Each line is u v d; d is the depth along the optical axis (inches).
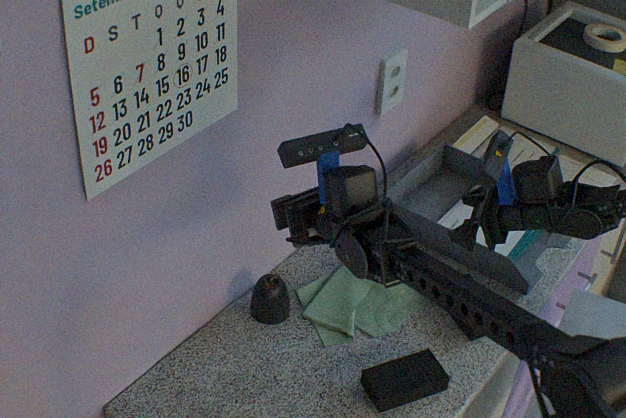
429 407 52.27
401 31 63.47
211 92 47.12
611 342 28.77
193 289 54.46
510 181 52.35
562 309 74.95
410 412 51.91
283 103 54.13
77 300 45.08
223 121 49.58
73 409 48.70
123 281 47.89
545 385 29.94
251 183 54.98
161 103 43.94
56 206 40.78
